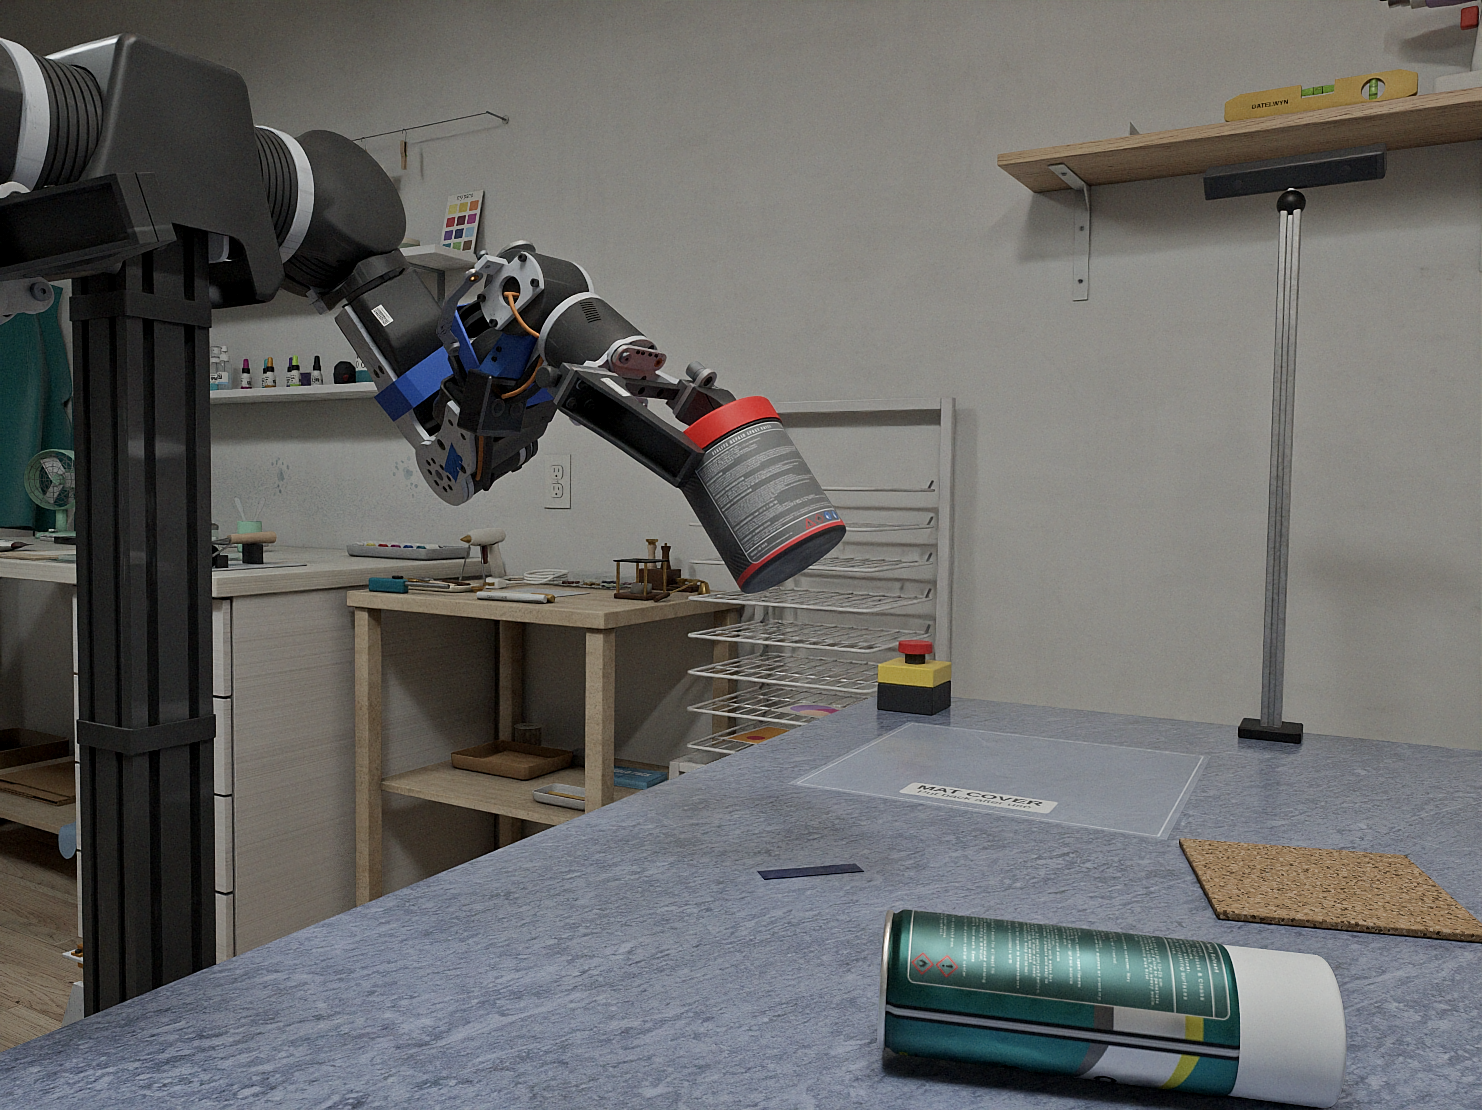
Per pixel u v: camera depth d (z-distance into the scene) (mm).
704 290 2234
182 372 773
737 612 2210
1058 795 970
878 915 691
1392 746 1180
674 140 2256
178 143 737
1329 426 1695
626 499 2349
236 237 777
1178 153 1654
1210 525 1783
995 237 1938
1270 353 1731
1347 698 1696
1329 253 1686
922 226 2003
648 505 2322
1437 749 1168
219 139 763
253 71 2883
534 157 2436
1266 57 1718
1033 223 1905
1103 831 869
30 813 2702
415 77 2602
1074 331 1877
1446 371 1618
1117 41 1826
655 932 660
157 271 755
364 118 2690
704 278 2233
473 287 2538
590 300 737
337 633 2147
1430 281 1623
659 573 2214
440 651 2379
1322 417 1699
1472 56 1588
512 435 807
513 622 2452
